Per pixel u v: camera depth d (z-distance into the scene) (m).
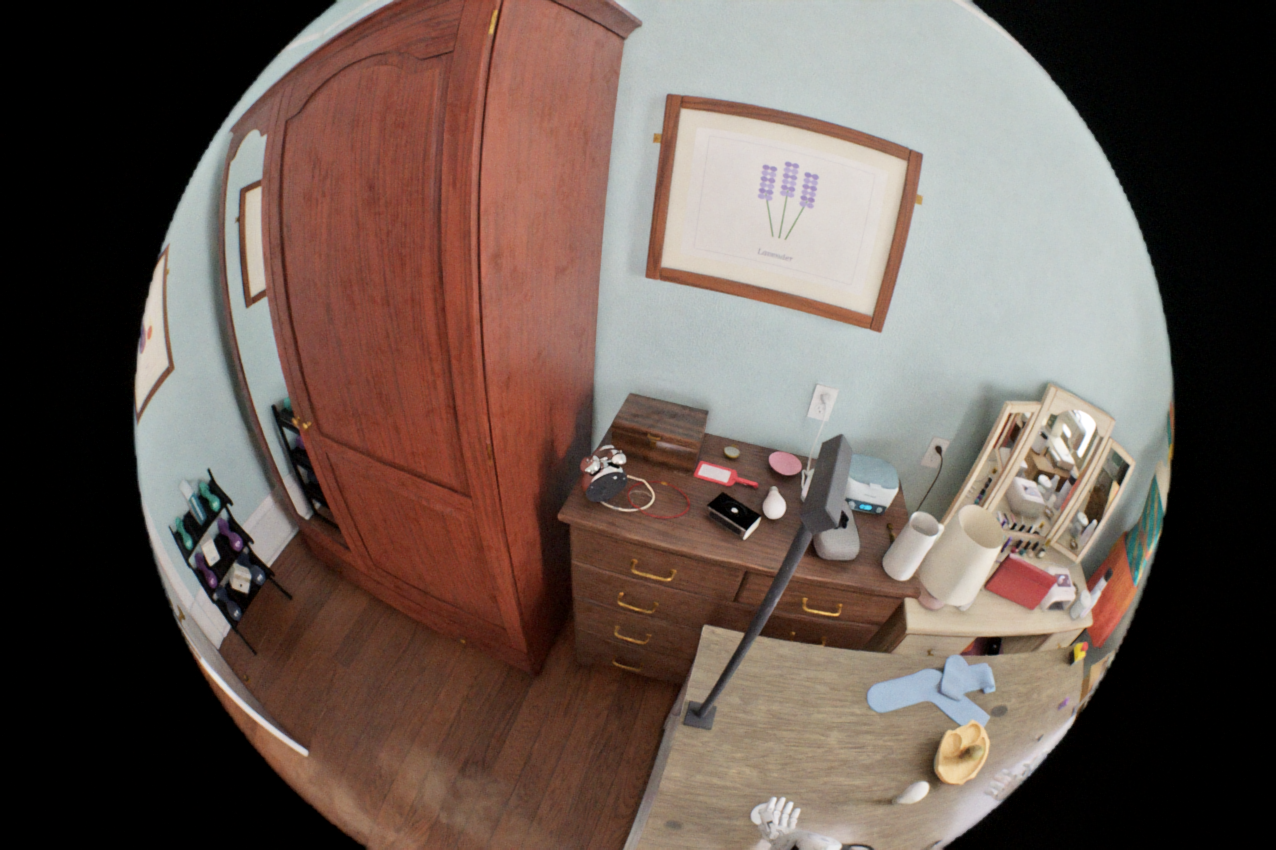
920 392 1.204
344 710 1.163
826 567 1.029
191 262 0.825
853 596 1.028
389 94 0.509
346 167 0.599
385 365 0.819
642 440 1.261
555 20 0.565
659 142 1.034
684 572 1.116
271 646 1.234
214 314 1.097
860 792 0.616
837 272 1.091
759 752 0.736
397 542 1.198
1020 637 1.178
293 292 0.793
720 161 1.018
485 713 1.371
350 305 0.764
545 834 0.971
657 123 1.008
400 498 1.055
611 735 1.385
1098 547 1.231
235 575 1.164
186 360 0.957
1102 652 0.850
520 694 1.474
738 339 1.279
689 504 1.165
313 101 0.518
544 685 1.527
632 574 1.172
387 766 1.027
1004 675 0.808
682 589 1.161
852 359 1.217
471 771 1.140
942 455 1.278
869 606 1.037
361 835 0.572
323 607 1.540
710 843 0.543
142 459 0.578
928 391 1.194
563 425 1.259
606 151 1.025
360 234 0.670
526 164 0.701
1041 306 0.932
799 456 1.384
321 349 0.857
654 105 0.982
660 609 1.232
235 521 1.304
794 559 0.482
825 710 0.818
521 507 1.081
